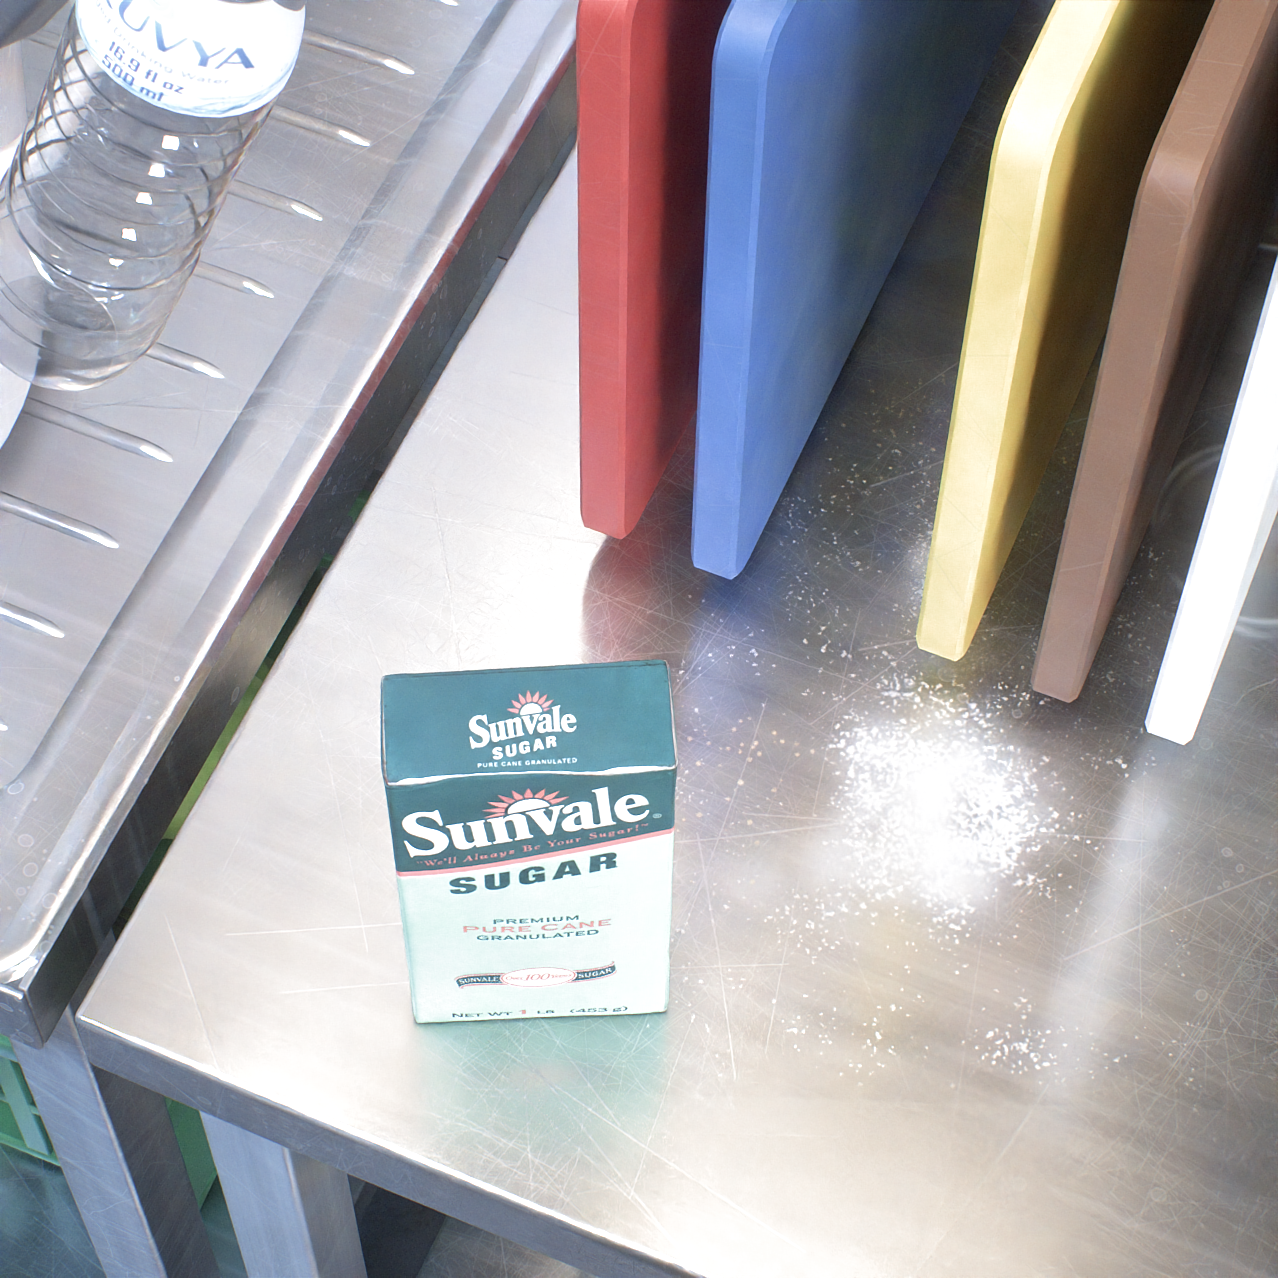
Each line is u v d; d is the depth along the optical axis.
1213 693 1.168
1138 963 1.108
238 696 1.213
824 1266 1.046
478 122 1.315
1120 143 1.063
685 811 1.139
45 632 1.184
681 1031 1.092
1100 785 1.146
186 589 1.189
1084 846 1.133
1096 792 1.145
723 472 1.106
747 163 0.961
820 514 1.209
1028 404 1.067
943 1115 1.076
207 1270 1.517
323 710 1.160
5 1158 1.786
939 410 1.235
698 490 1.121
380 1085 1.080
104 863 1.132
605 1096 1.079
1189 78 0.912
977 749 1.154
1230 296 1.195
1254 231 1.202
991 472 1.041
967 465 1.042
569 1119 1.074
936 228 1.286
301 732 1.155
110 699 1.162
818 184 1.055
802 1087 1.081
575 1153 1.067
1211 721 1.161
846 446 1.226
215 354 1.256
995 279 0.958
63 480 1.223
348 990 1.099
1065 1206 1.058
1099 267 1.135
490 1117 1.074
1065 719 1.161
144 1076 1.108
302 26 0.835
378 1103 1.076
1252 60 0.919
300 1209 1.278
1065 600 1.082
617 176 0.993
